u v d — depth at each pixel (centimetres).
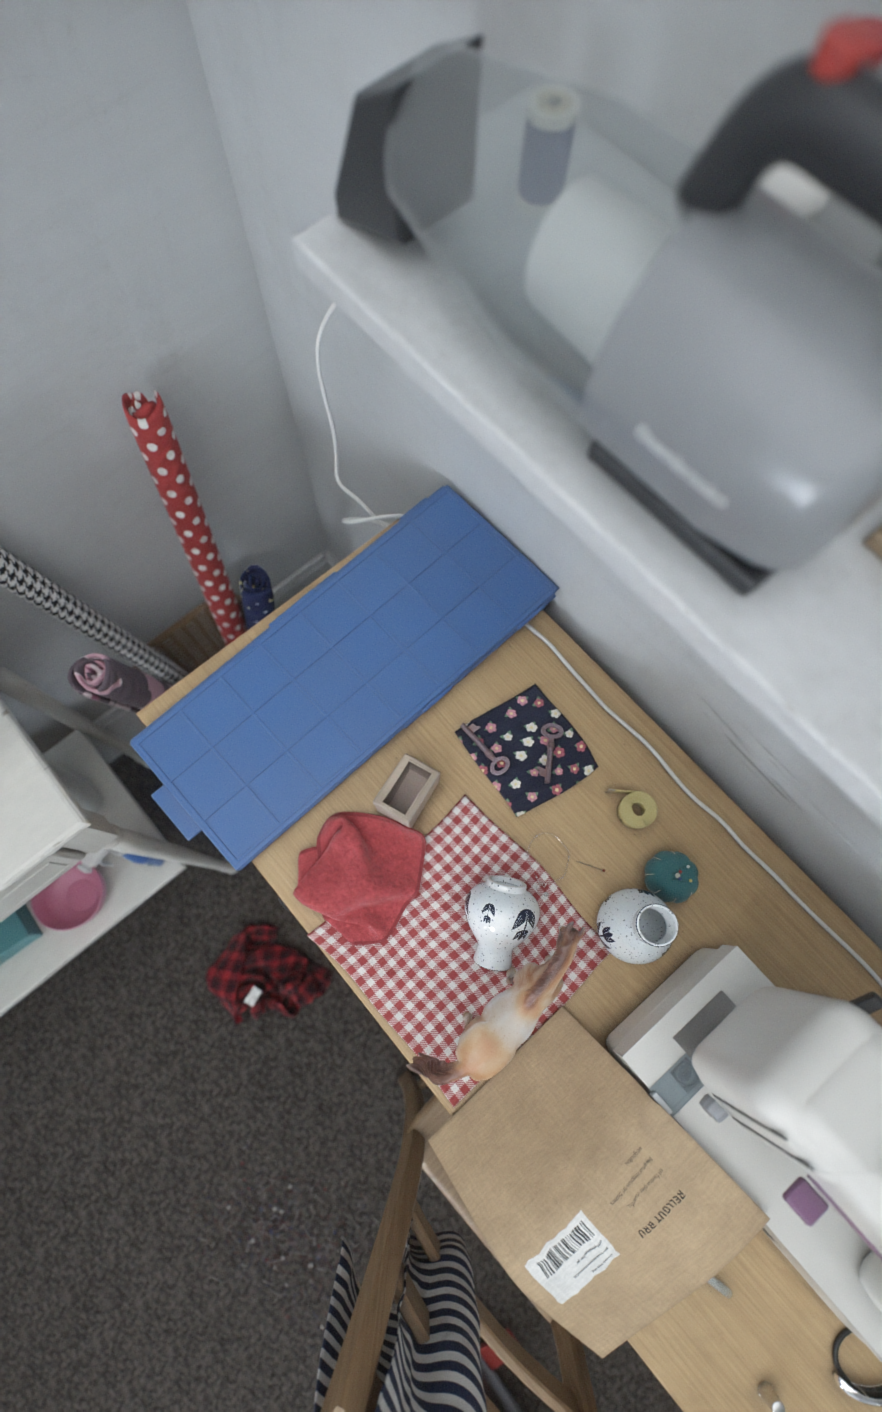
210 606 118.0
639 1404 121.9
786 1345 60.0
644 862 70.9
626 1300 54.0
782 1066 40.9
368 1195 130.9
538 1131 59.6
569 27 35.2
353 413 89.4
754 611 30.0
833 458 21.8
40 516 91.0
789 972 68.0
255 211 74.5
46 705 107.9
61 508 92.3
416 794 72.0
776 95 18.5
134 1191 131.5
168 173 69.2
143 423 82.7
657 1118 55.7
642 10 32.1
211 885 146.3
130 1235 129.7
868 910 69.4
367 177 31.7
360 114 29.3
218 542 120.9
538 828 72.0
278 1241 129.1
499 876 66.8
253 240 79.4
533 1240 54.4
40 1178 132.3
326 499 124.6
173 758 72.2
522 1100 62.4
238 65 59.6
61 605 95.5
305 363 91.1
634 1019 63.4
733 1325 60.4
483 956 64.7
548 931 68.9
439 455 78.0
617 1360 123.6
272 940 143.2
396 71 29.0
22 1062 137.7
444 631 74.9
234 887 146.1
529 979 56.3
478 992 67.6
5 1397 123.3
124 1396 123.2
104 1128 134.4
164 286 78.0
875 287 21.1
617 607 69.2
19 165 60.5
